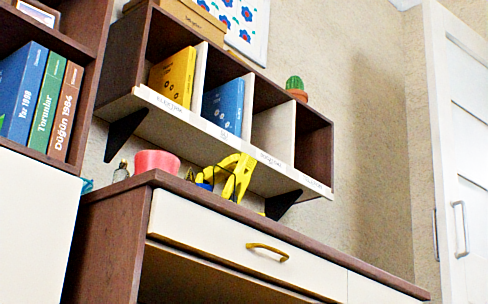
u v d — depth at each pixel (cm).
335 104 302.4
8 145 134.3
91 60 161.4
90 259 143.2
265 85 228.5
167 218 138.5
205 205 147.8
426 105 347.6
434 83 264.9
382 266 295.4
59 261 136.0
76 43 157.5
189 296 176.0
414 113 351.1
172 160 153.4
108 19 166.7
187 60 202.1
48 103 150.2
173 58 208.6
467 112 278.4
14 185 133.0
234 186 183.6
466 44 294.2
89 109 154.7
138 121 190.9
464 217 237.6
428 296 208.2
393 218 314.2
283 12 290.3
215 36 215.1
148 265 151.9
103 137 197.5
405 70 366.6
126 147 203.1
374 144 319.6
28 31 152.3
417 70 360.6
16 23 149.8
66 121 152.5
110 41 200.8
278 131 234.5
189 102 197.2
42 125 147.4
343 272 180.9
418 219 324.9
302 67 289.9
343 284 179.4
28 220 133.3
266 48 269.3
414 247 320.6
